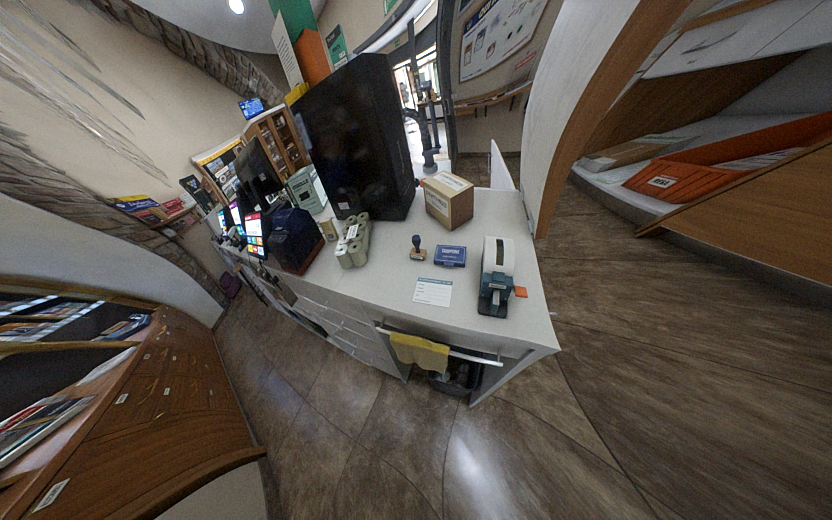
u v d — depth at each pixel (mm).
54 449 818
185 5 1926
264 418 1316
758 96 1460
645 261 1080
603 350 862
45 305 1542
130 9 2016
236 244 1458
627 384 794
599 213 1374
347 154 629
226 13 2049
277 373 1635
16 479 774
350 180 705
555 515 658
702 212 1030
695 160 1264
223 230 1392
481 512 679
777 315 890
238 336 2240
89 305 1590
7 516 697
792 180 934
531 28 1866
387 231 711
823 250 872
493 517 670
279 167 3646
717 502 671
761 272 962
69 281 1678
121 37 2071
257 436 1218
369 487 822
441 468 773
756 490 683
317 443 1080
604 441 721
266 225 814
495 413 831
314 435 1130
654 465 696
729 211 989
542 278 1193
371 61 406
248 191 870
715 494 677
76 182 1893
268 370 1691
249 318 2416
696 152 1246
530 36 1886
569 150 283
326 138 621
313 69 520
